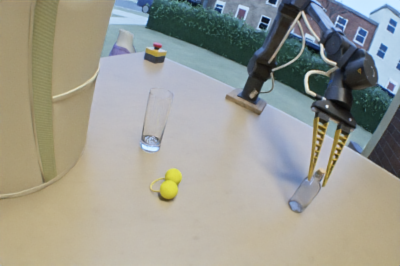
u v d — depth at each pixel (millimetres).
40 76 193
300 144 689
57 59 203
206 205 367
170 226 311
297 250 329
